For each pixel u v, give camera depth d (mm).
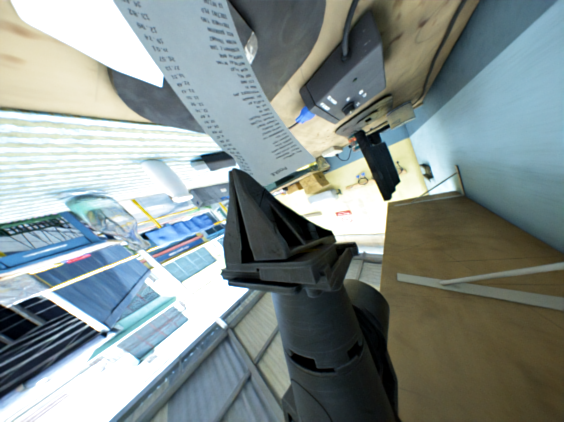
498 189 293
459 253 266
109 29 83
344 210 1913
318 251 65
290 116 269
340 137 570
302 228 110
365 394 60
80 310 1251
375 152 346
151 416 1237
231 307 2218
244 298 2355
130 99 124
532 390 115
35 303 2603
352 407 57
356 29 144
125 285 2143
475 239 283
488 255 240
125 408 1341
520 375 123
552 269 140
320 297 70
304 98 208
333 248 78
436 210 451
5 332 2153
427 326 180
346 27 131
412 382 142
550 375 118
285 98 214
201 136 220
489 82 216
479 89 241
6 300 917
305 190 1557
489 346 145
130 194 324
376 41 141
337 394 58
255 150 102
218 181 497
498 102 214
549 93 150
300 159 101
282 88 192
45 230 1740
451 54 276
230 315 2152
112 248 2912
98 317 1324
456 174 482
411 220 451
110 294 1719
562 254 200
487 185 327
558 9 121
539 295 166
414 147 1093
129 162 214
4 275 807
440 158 583
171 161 256
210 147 261
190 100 79
